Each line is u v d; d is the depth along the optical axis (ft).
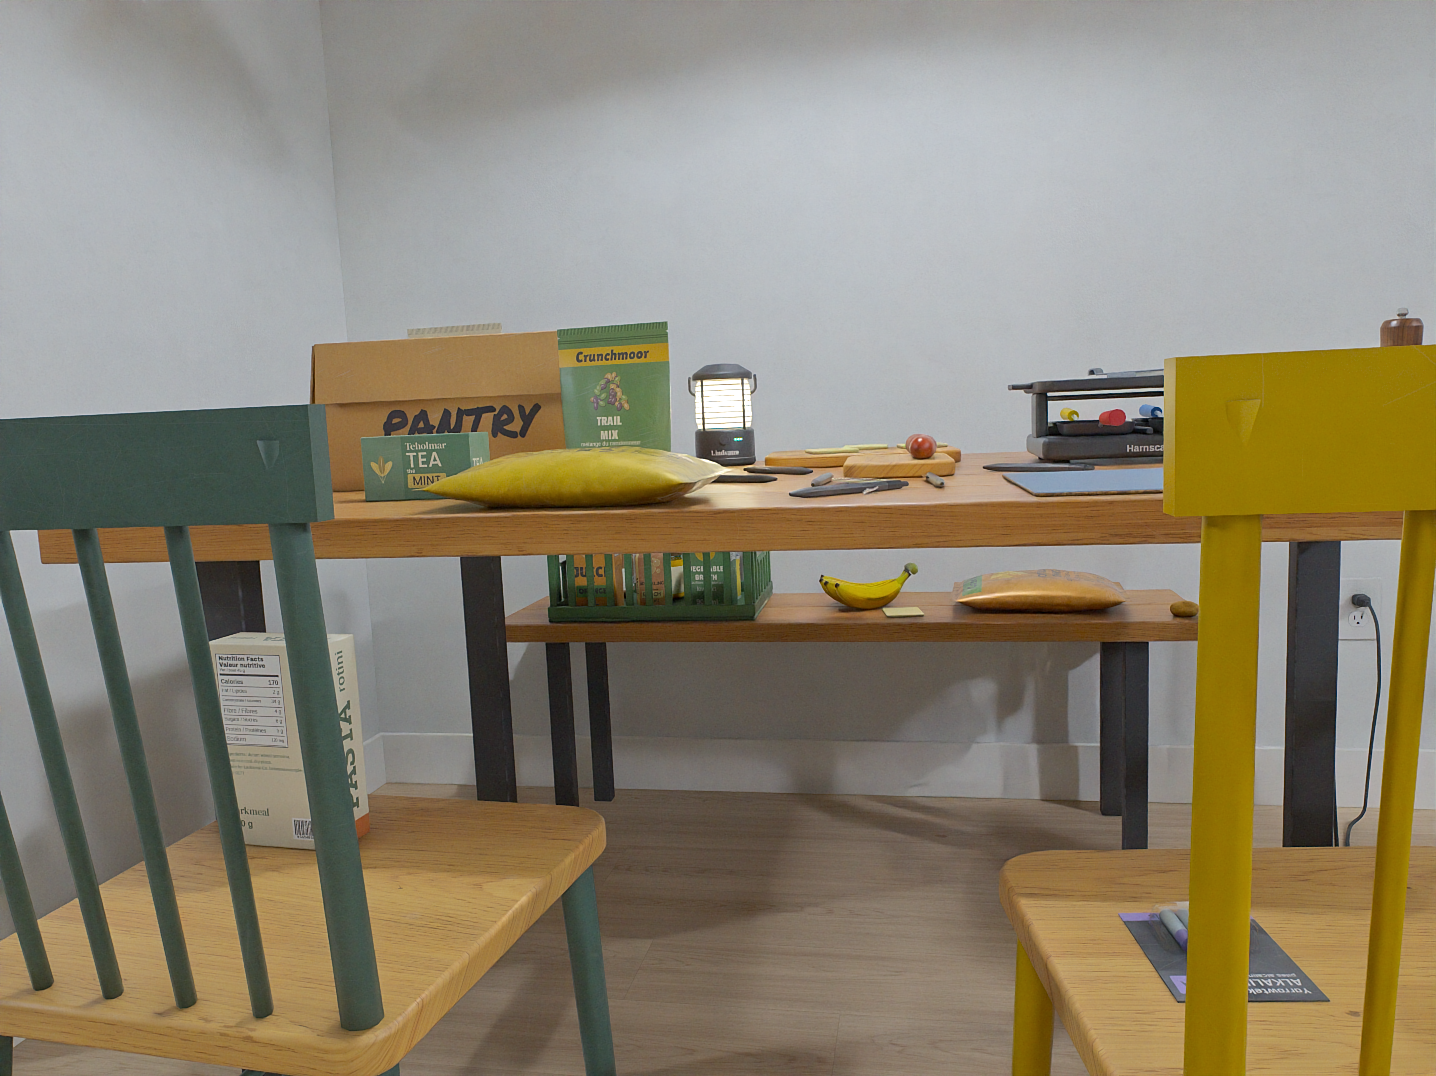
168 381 6.019
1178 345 6.839
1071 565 7.136
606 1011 3.385
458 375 4.598
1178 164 6.706
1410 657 1.462
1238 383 1.387
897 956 5.330
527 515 3.234
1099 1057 2.028
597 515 3.191
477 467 3.467
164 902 2.265
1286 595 6.906
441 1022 4.920
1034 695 7.290
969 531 2.991
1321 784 5.266
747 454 5.513
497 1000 5.086
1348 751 6.911
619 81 7.297
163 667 5.934
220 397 6.464
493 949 2.620
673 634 6.488
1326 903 2.578
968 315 7.059
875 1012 4.847
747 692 7.672
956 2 6.831
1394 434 1.365
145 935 2.677
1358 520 2.799
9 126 4.995
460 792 7.978
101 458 1.966
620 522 3.180
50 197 5.223
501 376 4.570
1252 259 6.695
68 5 5.359
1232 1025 1.614
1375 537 2.797
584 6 7.278
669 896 6.104
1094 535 2.929
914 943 5.451
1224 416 1.394
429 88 7.554
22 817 4.990
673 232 7.357
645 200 7.366
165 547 3.483
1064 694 7.251
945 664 7.378
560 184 7.463
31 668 2.193
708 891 6.146
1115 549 7.070
